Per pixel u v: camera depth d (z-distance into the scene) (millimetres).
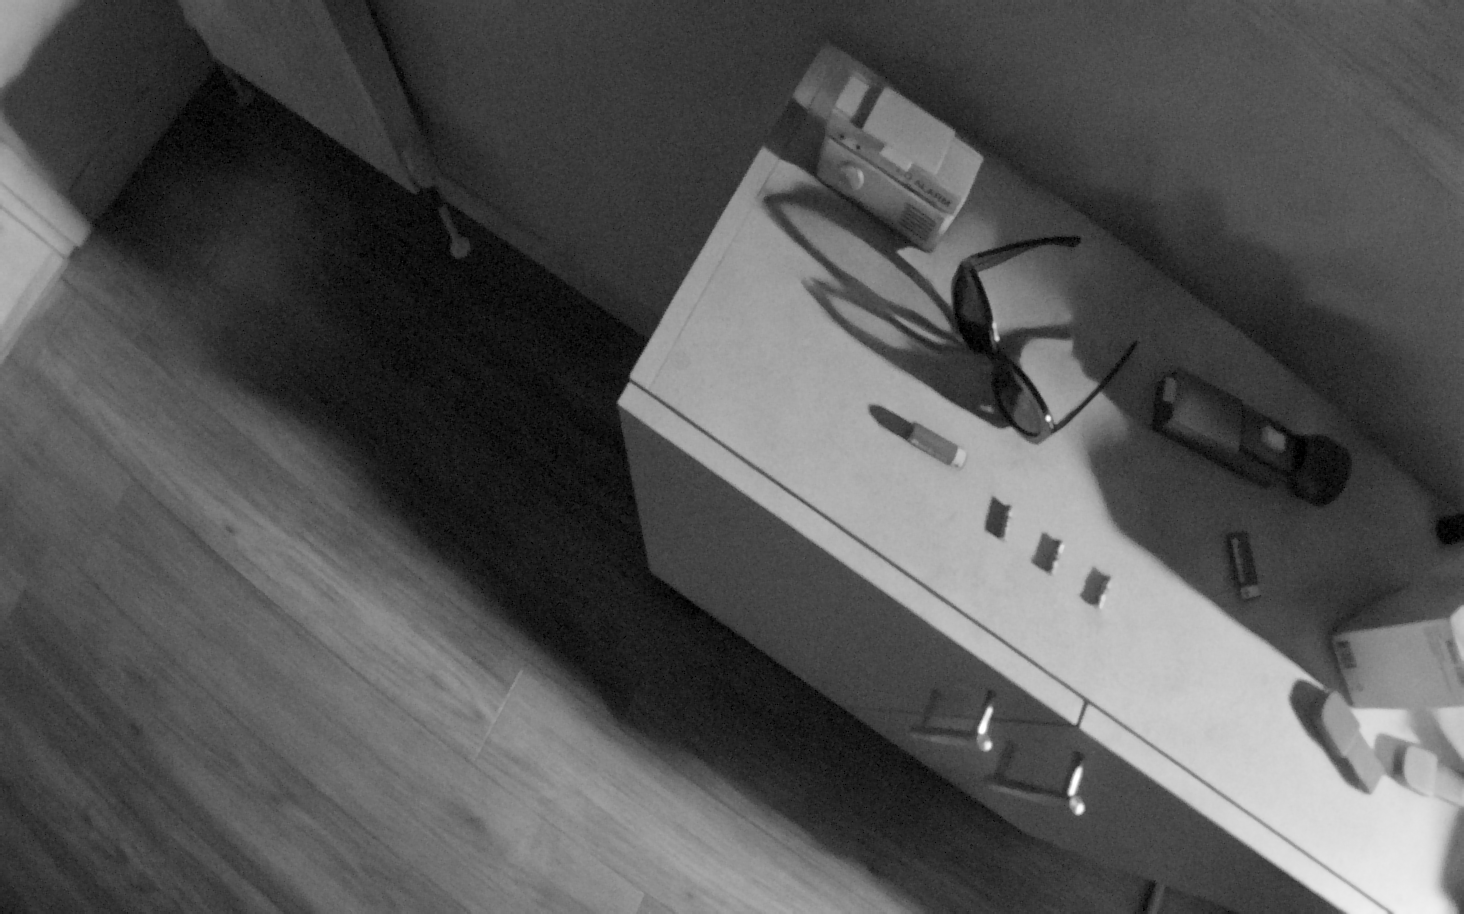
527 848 1216
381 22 1060
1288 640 537
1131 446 560
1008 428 551
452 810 1216
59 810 1124
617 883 1220
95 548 1238
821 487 524
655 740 1283
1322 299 543
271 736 1207
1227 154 504
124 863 1121
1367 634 503
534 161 1152
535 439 1386
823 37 642
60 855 1106
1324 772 515
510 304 1444
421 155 1178
